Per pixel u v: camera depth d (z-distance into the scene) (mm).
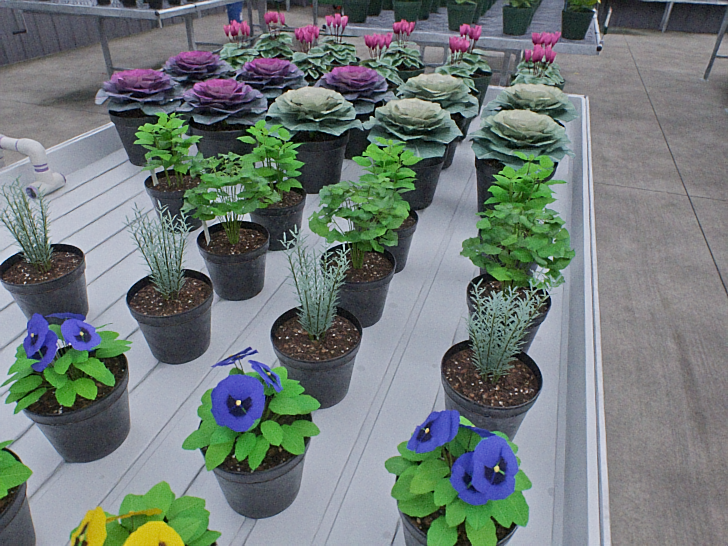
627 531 1354
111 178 1285
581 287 851
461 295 910
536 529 561
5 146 1166
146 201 1186
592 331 745
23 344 552
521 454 640
